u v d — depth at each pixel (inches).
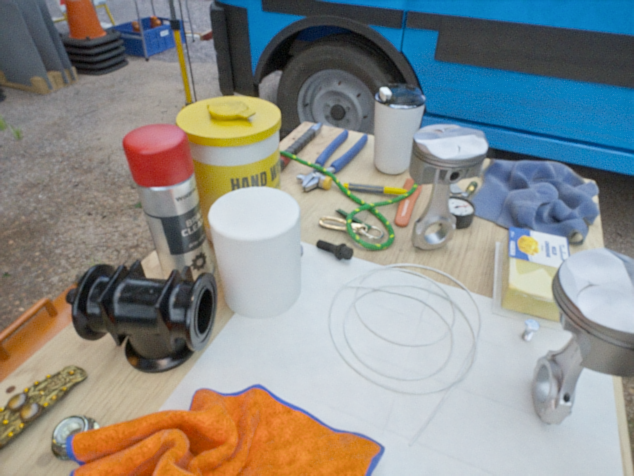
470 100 71.09
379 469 14.88
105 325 16.37
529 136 70.87
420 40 68.81
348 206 27.51
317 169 29.55
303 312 20.40
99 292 16.37
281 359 18.31
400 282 22.15
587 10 58.11
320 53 77.88
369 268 22.94
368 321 20.06
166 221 18.61
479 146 19.58
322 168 29.34
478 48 65.70
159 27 157.42
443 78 70.78
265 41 80.29
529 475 14.84
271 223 17.62
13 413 15.63
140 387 17.13
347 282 21.90
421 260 23.56
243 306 19.62
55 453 14.90
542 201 26.45
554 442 15.77
